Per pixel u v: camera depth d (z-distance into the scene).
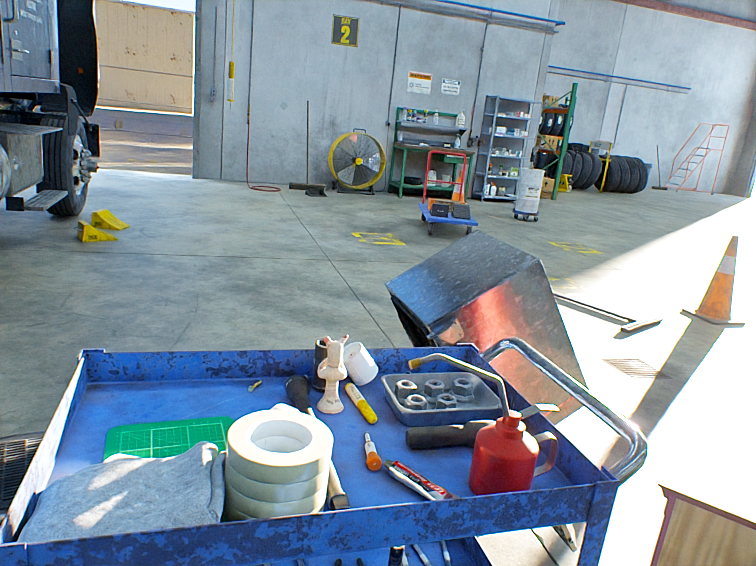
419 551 1.138
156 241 5.178
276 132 9.583
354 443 0.878
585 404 0.910
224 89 9.161
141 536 0.579
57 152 5.223
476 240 2.469
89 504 0.638
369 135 9.499
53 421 0.751
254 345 3.207
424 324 2.091
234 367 1.030
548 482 0.836
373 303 4.158
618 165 15.246
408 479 0.778
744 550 1.246
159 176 9.137
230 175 9.571
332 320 3.727
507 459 0.747
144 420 0.875
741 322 4.677
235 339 3.258
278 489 0.645
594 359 3.577
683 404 3.086
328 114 9.743
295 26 9.188
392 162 10.264
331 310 3.911
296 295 4.139
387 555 1.130
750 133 19.875
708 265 7.024
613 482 0.750
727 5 18.295
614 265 6.400
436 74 10.079
